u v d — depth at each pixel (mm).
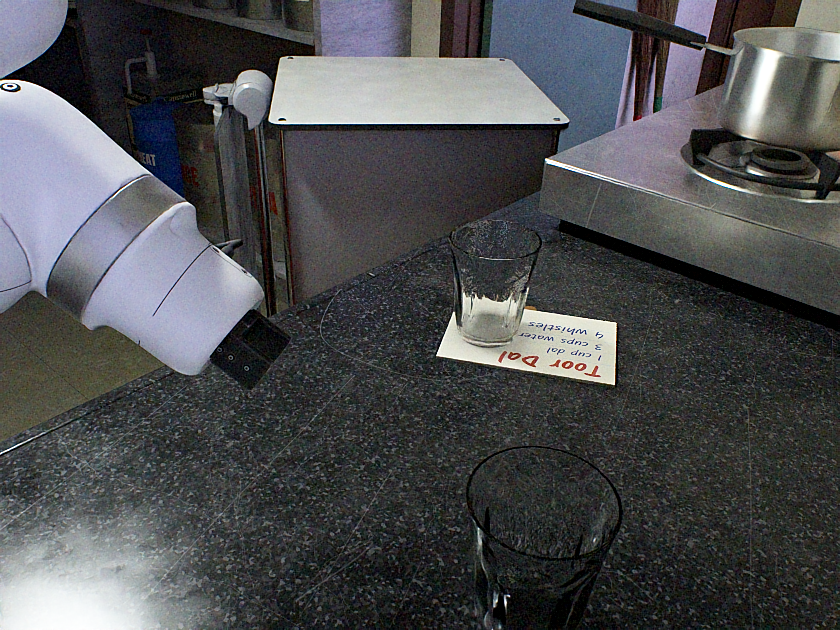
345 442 537
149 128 2591
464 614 417
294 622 409
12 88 332
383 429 551
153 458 516
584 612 421
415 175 1143
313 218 1160
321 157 1110
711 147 879
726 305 728
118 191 330
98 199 324
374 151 1115
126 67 2749
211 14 2212
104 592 421
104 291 325
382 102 1171
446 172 1146
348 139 1100
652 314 708
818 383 621
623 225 793
